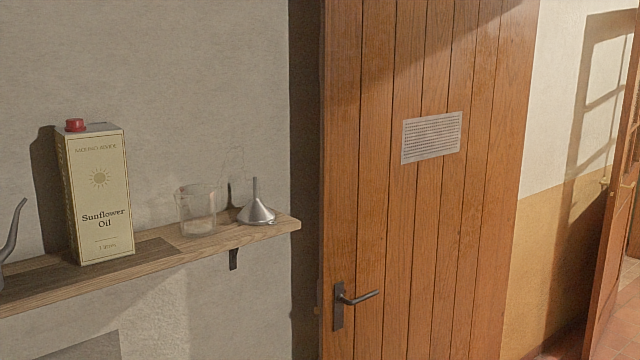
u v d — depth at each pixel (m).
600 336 3.222
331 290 1.543
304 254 1.653
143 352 1.349
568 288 3.167
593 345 2.994
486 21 1.750
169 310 1.373
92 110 1.140
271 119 1.459
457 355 2.101
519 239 2.605
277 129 1.480
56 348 1.199
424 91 1.622
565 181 2.817
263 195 1.497
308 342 1.751
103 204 1.070
